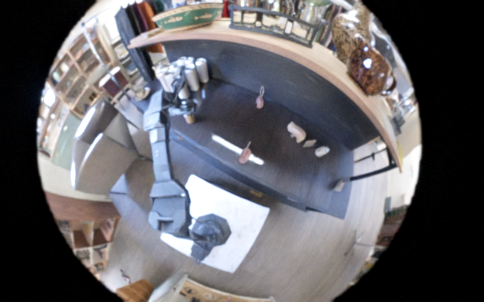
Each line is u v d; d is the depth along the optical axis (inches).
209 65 23.86
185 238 7.06
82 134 17.58
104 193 21.01
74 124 23.92
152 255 22.54
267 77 19.47
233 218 18.87
